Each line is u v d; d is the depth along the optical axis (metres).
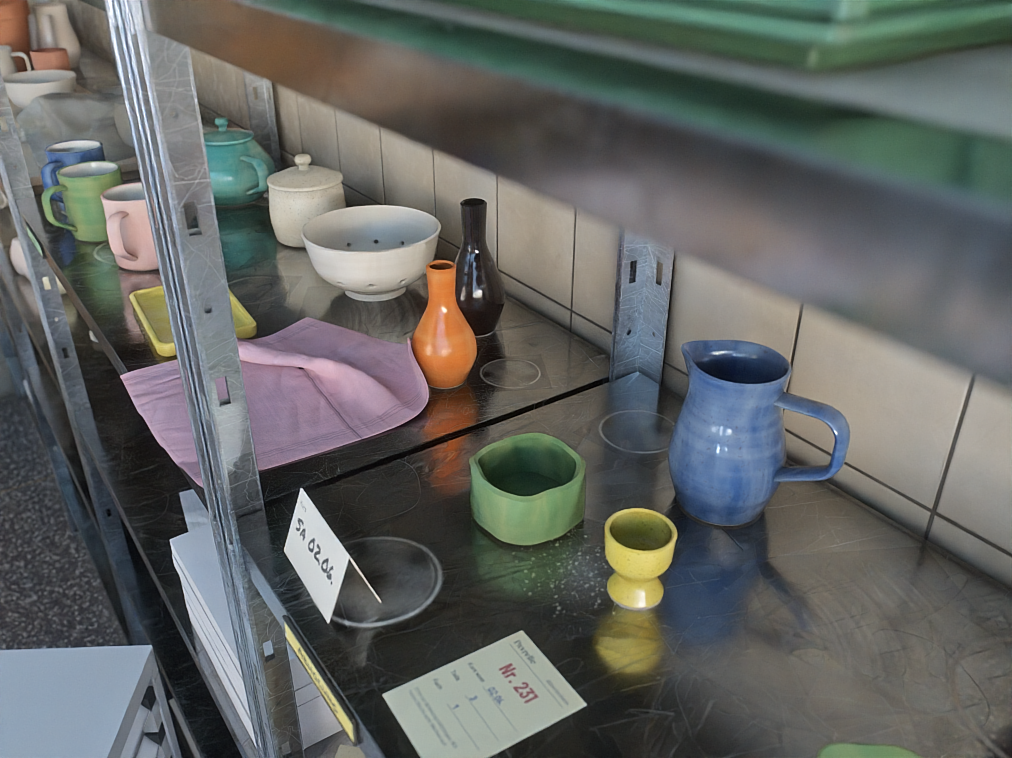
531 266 1.064
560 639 0.600
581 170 0.217
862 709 0.549
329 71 0.320
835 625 0.611
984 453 0.645
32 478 3.071
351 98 0.311
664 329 0.877
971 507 0.666
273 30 0.352
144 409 0.859
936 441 0.675
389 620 0.615
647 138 0.195
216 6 0.398
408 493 0.743
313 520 0.643
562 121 0.218
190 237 0.602
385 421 0.836
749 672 0.575
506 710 0.548
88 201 1.228
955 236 0.143
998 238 0.138
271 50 0.360
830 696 0.558
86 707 1.174
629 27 0.278
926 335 0.153
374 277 1.030
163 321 1.019
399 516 0.716
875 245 0.156
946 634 0.604
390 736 0.532
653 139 0.194
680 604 0.629
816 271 0.168
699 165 0.185
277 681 0.816
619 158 0.205
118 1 0.525
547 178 0.230
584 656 0.586
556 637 0.601
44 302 1.526
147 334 1.005
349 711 0.551
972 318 0.145
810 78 0.224
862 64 0.242
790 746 0.525
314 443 0.806
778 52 0.236
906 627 0.609
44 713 1.165
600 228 0.936
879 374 0.700
